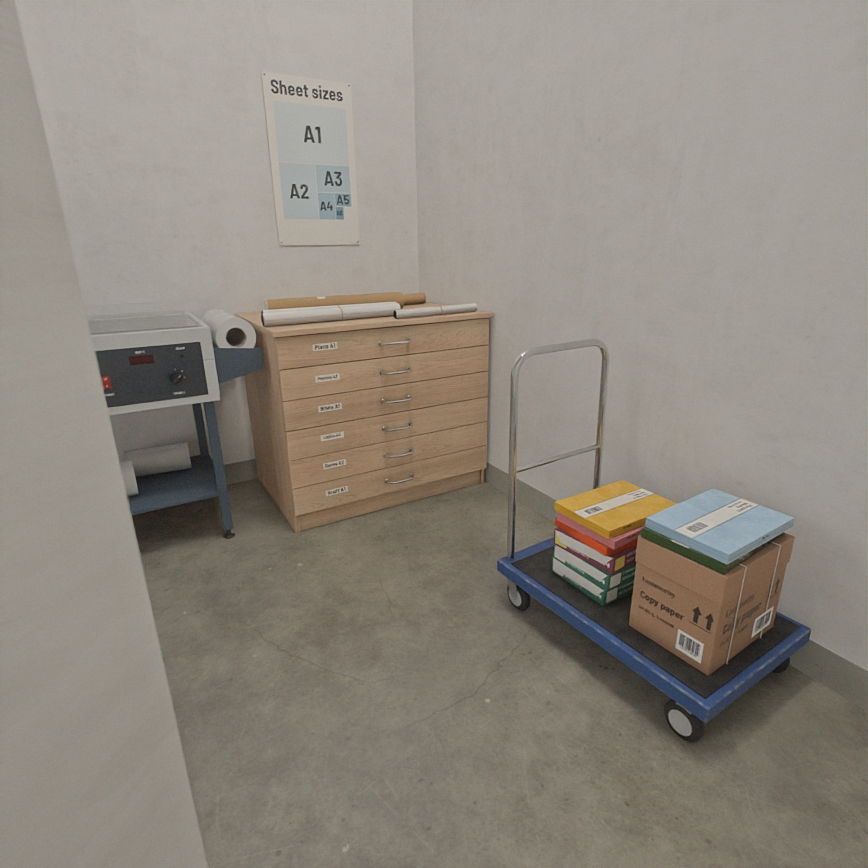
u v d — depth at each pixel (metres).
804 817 1.147
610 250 1.848
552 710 1.415
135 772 0.608
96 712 0.552
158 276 2.390
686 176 1.568
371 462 2.374
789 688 1.475
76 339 0.496
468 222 2.525
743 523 1.325
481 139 2.337
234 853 1.094
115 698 0.573
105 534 0.543
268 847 1.104
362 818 1.156
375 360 2.248
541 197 2.087
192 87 2.264
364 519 2.418
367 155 2.698
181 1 2.170
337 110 2.565
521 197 2.184
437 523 2.373
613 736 1.338
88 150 2.152
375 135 2.691
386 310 2.343
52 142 2.091
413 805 1.181
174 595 1.909
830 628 1.445
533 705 1.431
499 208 2.314
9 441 0.448
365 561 2.096
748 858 1.072
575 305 2.033
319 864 1.072
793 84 1.299
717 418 1.617
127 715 0.590
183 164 2.322
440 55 2.485
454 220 2.621
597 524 1.503
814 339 1.355
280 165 2.507
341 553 2.153
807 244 1.332
